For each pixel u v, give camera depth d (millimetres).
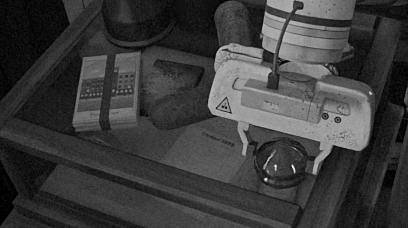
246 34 883
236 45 724
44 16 1060
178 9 962
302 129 707
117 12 925
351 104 677
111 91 863
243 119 731
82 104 851
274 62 639
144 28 934
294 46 655
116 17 926
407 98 588
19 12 995
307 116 645
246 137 747
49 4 1064
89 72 897
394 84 1703
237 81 724
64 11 1111
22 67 1041
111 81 877
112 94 858
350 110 680
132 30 933
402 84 1700
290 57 660
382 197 1740
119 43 955
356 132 684
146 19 924
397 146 1674
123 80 877
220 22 916
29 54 1049
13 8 978
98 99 854
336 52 667
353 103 674
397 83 1705
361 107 669
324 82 678
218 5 973
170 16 975
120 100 848
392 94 1677
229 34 883
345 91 667
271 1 666
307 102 638
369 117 670
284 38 655
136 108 835
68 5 2574
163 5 940
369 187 1004
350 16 659
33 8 1026
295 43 650
